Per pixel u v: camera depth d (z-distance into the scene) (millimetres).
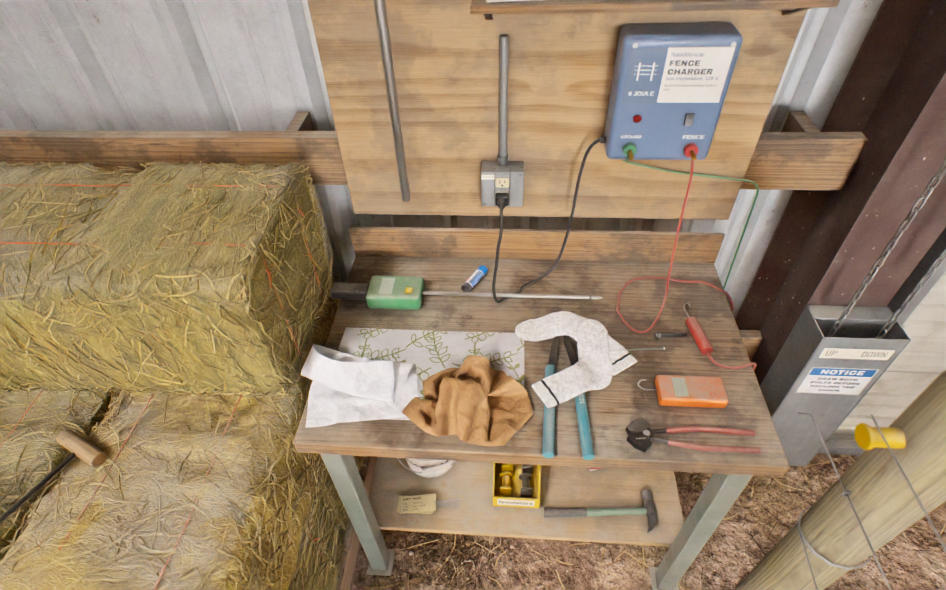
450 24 1122
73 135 1411
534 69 1175
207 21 1368
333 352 1287
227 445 1156
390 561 1788
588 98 1211
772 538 1798
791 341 1560
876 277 1405
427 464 1689
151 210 1163
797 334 1529
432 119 1275
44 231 1164
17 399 1305
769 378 1685
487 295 1409
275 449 1177
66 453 1199
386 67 1139
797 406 1615
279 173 1255
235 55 1424
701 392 1169
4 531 1073
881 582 1700
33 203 1204
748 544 1789
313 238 1385
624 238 1462
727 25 1058
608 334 1333
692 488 1932
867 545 1017
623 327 1347
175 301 1009
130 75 1485
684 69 1068
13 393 1316
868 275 1293
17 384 1235
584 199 1399
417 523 1659
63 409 1279
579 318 1358
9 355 1163
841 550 1058
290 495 1230
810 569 1091
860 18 1258
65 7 1399
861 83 1349
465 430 1113
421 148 1331
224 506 1065
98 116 1587
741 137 1248
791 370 1556
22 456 1160
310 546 1405
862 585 1695
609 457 1100
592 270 1499
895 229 1299
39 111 1586
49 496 1098
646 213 1415
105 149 1423
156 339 1093
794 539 1171
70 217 1172
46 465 1159
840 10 1259
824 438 1722
